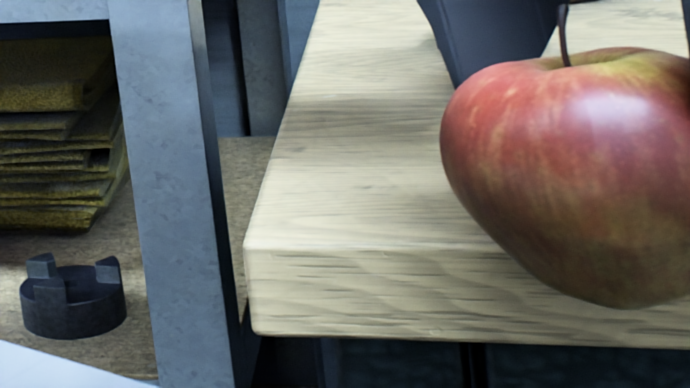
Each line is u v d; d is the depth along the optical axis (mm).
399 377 414
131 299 709
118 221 831
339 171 436
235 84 1006
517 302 366
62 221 800
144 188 589
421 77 549
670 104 246
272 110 983
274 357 1067
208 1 992
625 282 254
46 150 801
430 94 521
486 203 261
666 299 258
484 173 258
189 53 566
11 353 260
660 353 384
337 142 468
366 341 413
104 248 787
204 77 588
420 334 375
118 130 825
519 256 267
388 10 692
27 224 814
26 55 936
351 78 557
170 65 569
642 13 634
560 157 246
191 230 590
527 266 269
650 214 243
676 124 244
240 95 1008
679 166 242
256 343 704
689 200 243
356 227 385
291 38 986
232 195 861
